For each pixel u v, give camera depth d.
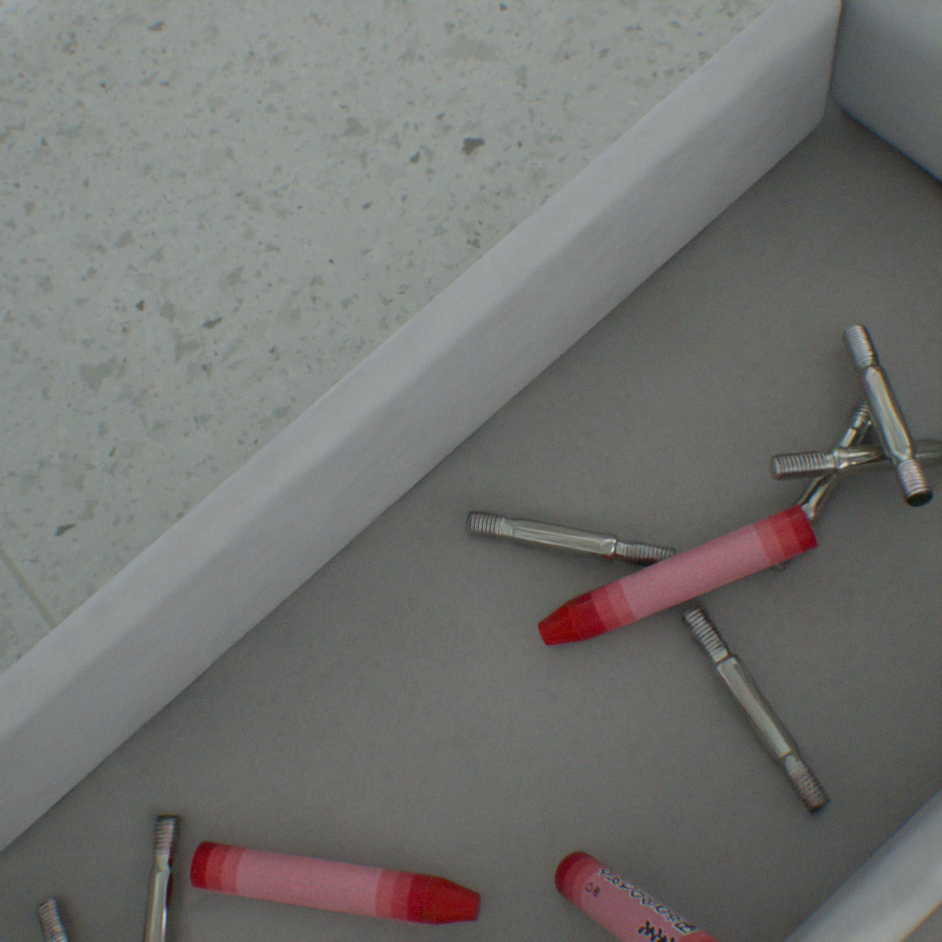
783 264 0.380
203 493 0.689
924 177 0.381
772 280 0.379
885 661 0.333
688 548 0.354
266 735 0.359
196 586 0.322
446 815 0.341
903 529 0.345
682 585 0.335
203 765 0.359
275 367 0.709
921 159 0.369
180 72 0.800
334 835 0.345
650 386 0.374
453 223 0.720
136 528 0.689
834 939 0.267
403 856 0.339
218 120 0.780
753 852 0.323
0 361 0.747
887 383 0.344
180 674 0.353
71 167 0.790
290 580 0.359
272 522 0.325
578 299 0.357
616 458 0.368
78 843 0.358
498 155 0.731
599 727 0.341
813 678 0.335
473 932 0.329
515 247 0.325
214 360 0.718
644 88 0.728
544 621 0.347
